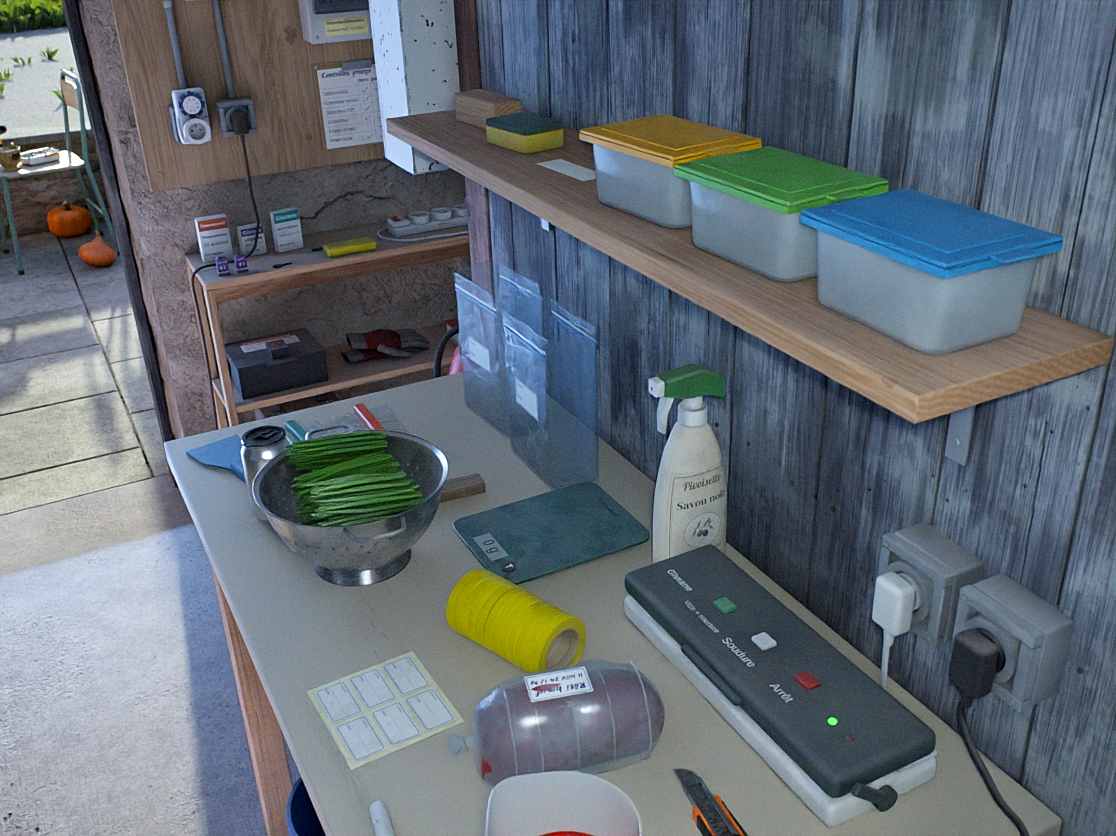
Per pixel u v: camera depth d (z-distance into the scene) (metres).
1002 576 1.012
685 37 1.258
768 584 1.348
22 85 9.748
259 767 1.979
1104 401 0.871
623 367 1.583
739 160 1.038
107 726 2.466
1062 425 0.914
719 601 1.201
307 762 1.108
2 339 4.509
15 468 3.539
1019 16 0.859
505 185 1.308
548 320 1.778
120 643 2.727
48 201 5.775
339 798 1.064
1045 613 0.962
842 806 0.997
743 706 1.087
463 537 1.429
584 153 1.414
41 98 9.187
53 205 5.794
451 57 1.838
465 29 1.786
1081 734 0.976
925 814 1.025
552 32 1.536
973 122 0.922
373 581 1.374
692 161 1.047
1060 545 0.947
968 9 0.900
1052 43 0.839
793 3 1.082
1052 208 0.873
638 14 1.331
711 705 1.162
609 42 1.406
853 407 1.148
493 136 1.462
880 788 1.008
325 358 2.934
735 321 0.944
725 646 1.141
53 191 5.766
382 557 1.326
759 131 1.176
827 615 1.280
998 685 0.986
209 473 1.638
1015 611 0.966
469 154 1.428
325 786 1.078
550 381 1.830
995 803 1.035
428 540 1.458
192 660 2.659
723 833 0.994
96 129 2.897
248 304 3.007
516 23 1.628
